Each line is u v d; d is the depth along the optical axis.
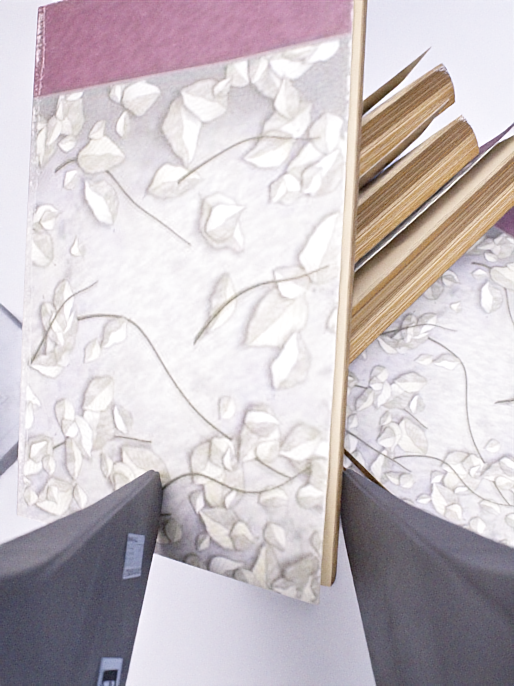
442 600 0.071
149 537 0.125
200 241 0.139
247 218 0.132
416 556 0.081
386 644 0.098
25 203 0.346
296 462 0.124
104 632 0.092
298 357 0.125
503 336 0.235
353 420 0.235
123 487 0.115
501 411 0.220
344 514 0.133
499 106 0.340
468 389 0.229
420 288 0.209
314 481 0.122
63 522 0.089
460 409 0.225
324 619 0.270
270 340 0.128
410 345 0.244
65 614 0.073
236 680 0.265
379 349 0.247
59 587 0.071
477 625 0.061
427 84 0.227
